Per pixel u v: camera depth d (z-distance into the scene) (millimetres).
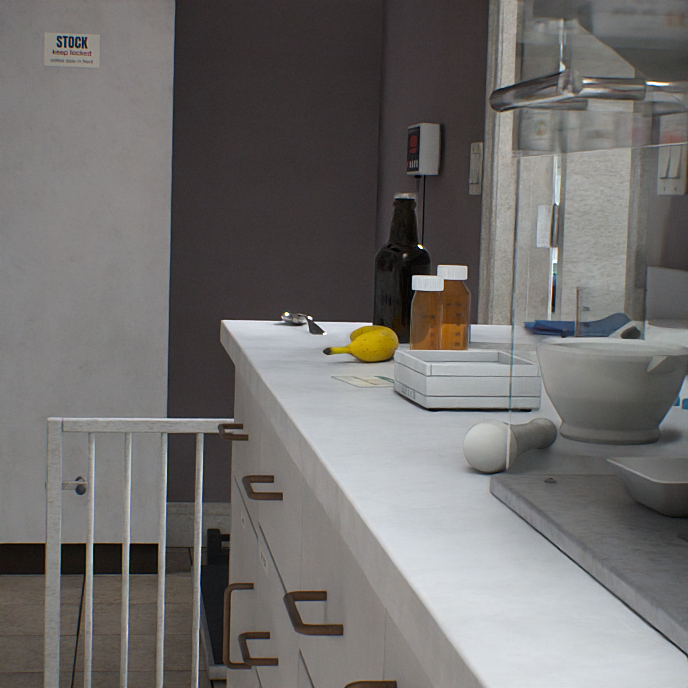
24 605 4276
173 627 4103
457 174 3800
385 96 4891
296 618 1142
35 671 3693
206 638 3848
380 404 1383
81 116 4471
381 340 1728
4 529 4549
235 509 2224
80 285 4514
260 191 4975
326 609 1220
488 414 1338
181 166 4936
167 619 4178
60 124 4466
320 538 1265
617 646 643
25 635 3993
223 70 4926
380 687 902
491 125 3406
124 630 2424
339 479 1008
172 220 4948
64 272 4505
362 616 1038
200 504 2427
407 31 4521
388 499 944
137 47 4474
